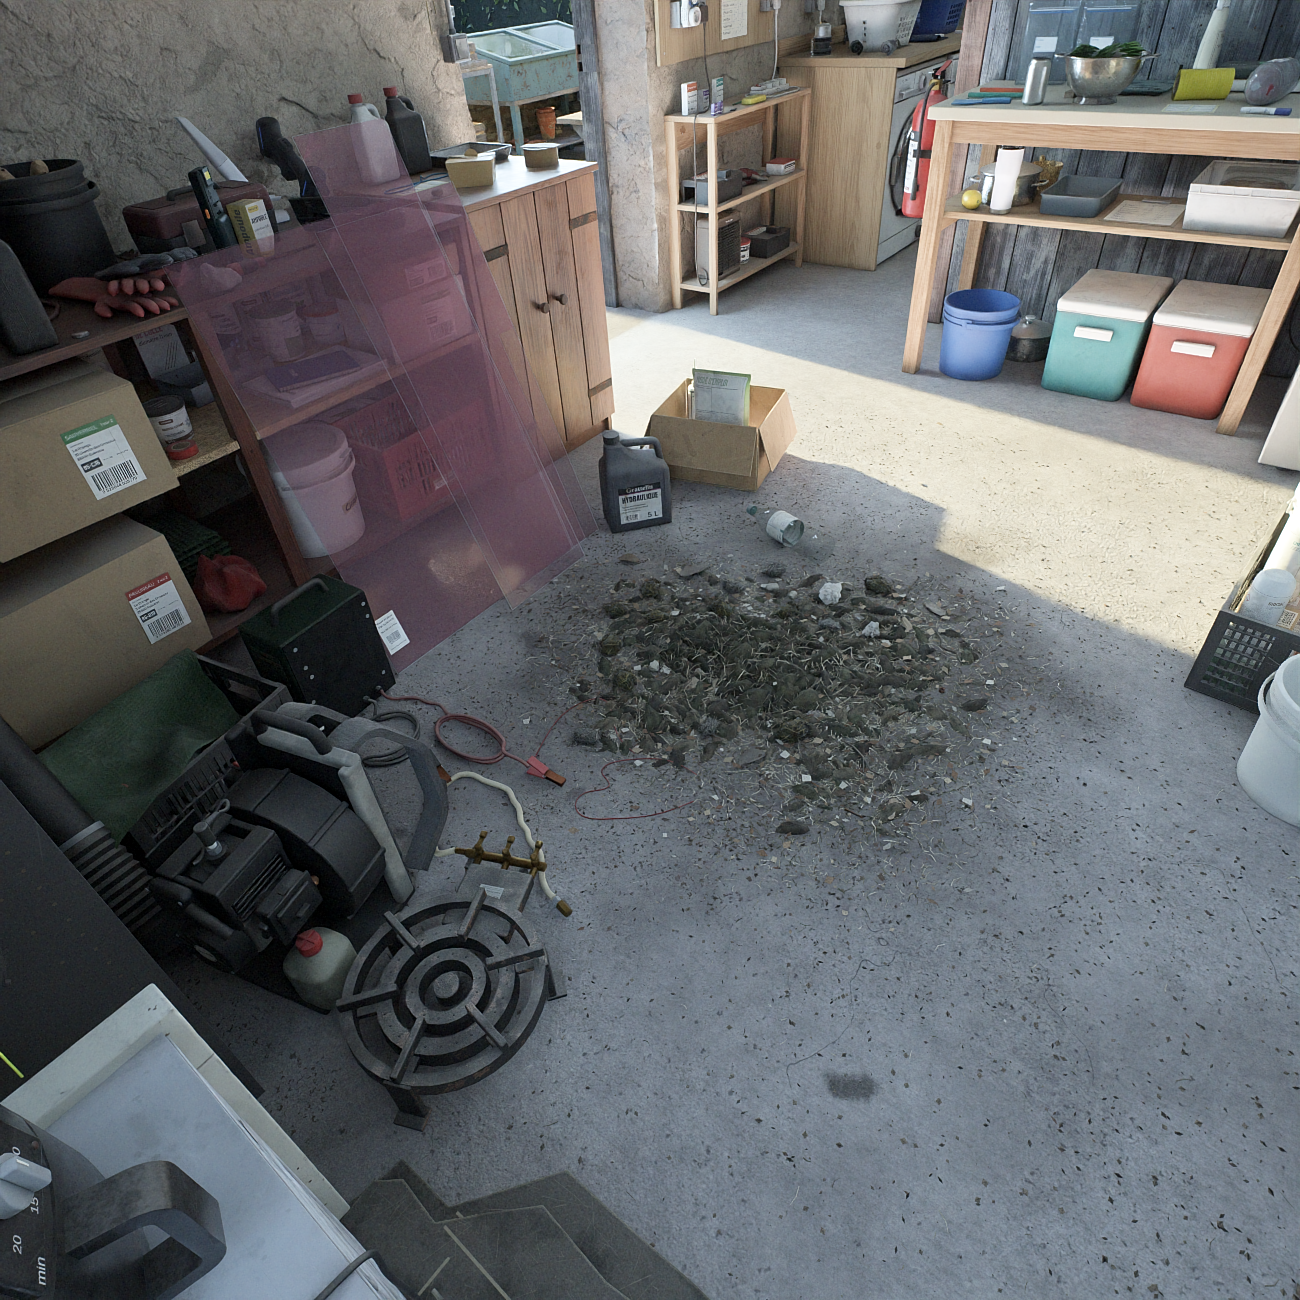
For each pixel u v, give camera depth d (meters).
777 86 3.859
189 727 1.800
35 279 1.812
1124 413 2.943
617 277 4.065
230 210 1.921
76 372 1.672
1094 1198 1.161
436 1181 1.229
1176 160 2.908
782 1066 1.323
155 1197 0.556
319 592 1.881
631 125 3.587
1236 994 1.364
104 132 2.025
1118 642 2.033
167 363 2.197
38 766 1.461
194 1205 0.591
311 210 2.110
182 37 2.084
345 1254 0.672
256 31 2.207
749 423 2.869
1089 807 1.666
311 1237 0.673
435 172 2.572
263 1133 0.986
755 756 1.821
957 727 1.845
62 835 1.443
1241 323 2.659
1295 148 2.311
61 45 1.901
